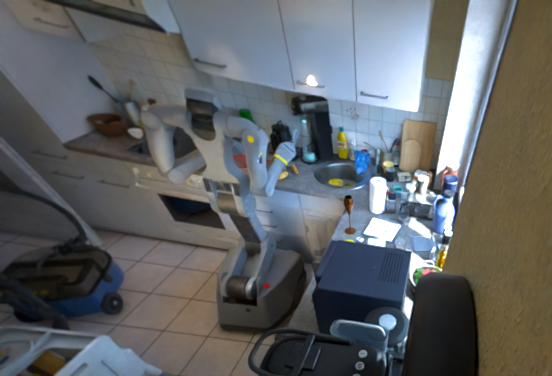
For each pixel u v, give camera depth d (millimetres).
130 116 2516
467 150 2146
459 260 356
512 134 216
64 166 2441
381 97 1941
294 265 2389
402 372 402
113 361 1411
